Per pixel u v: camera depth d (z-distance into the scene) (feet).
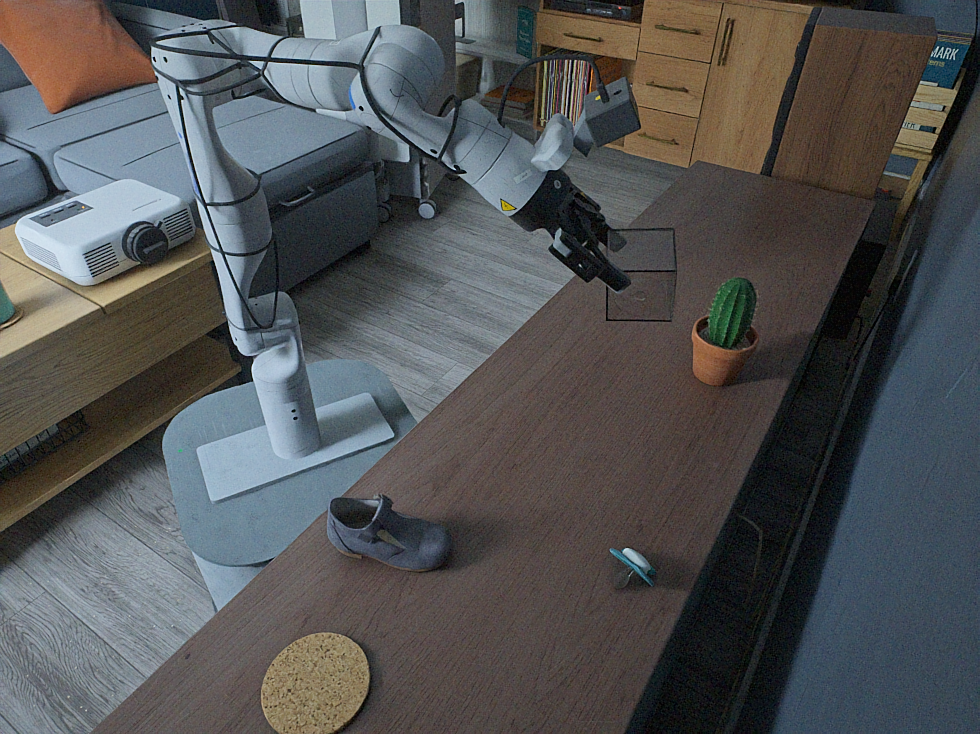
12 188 6.540
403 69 2.089
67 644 4.295
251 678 2.099
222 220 3.039
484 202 9.225
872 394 3.878
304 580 2.367
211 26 2.632
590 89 9.593
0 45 7.656
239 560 3.649
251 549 3.704
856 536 2.218
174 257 5.072
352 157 7.247
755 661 3.864
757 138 8.586
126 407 5.491
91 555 4.805
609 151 10.670
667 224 4.457
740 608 4.542
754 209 4.641
